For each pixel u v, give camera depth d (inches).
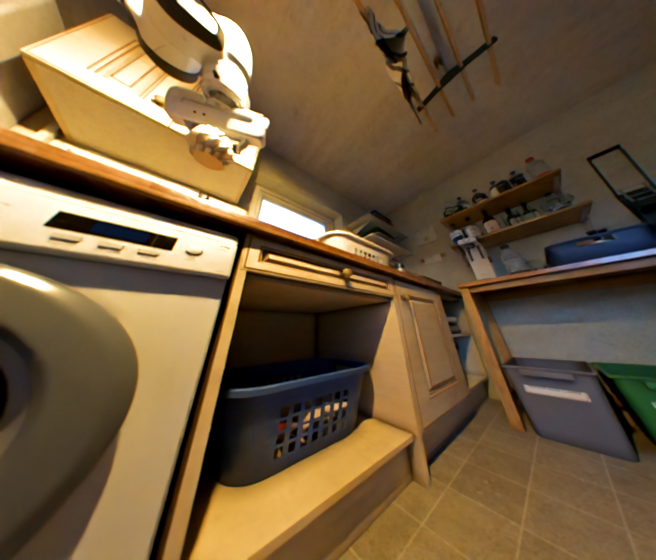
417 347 28.12
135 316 10.40
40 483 6.21
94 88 22.21
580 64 40.57
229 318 13.33
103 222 10.57
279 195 58.50
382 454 18.28
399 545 14.35
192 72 16.26
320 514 13.86
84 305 8.39
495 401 42.28
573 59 39.78
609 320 35.22
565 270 30.68
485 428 30.92
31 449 6.28
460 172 67.15
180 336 11.31
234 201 41.50
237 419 15.64
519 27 35.37
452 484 19.89
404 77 33.74
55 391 6.95
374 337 29.93
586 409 25.53
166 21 12.70
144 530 8.13
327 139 54.97
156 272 11.71
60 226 9.39
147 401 9.54
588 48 38.26
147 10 12.63
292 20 33.94
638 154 38.13
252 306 31.31
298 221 61.21
